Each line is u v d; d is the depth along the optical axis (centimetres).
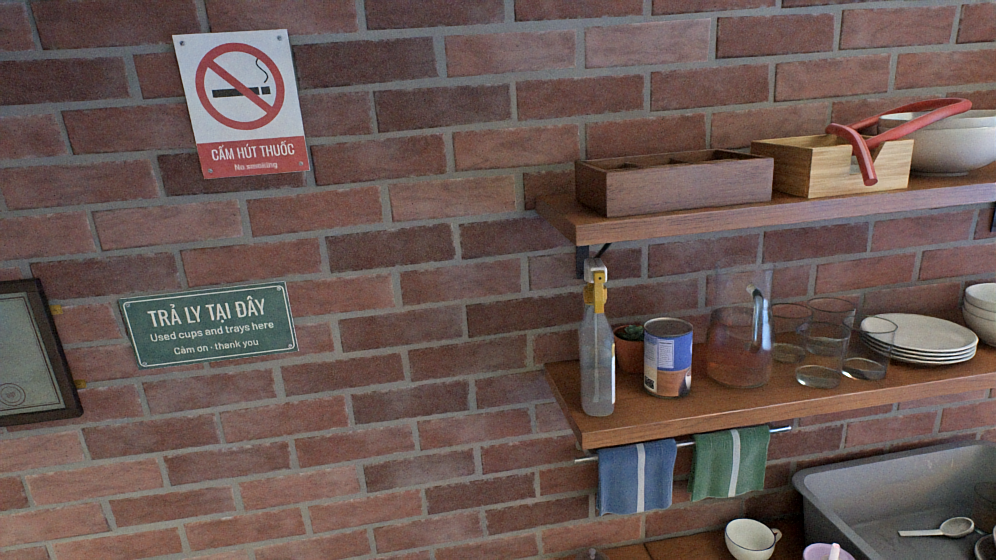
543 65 96.4
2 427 100.9
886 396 95.4
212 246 97.1
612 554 126.1
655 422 90.3
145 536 110.9
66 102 87.8
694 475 117.6
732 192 83.2
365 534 118.0
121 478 106.7
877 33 103.0
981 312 103.5
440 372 109.7
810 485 124.1
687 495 127.5
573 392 100.7
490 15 92.9
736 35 99.4
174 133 91.0
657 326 97.3
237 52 88.6
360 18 90.4
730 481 118.8
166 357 100.8
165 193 93.6
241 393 105.2
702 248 110.3
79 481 105.6
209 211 95.1
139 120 89.7
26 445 102.1
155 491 108.6
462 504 119.1
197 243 96.6
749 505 130.7
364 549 119.1
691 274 111.8
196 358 101.6
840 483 125.4
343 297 102.7
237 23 87.8
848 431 128.7
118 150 90.5
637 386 101.2
